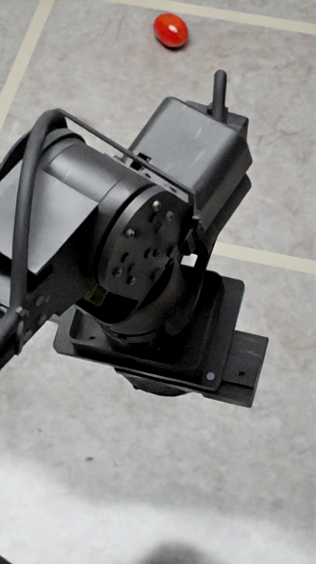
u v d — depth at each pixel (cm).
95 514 106.6
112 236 62.7
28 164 62.1
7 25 136.7
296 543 104.7
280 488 107.4
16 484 108.3
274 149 126.6
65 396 112.6
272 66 132.5
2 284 61.9
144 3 137.8
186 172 71.0
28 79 132.5
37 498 107.6
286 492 107.2
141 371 80.8
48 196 63.1
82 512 106.8
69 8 137.8
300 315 116.3
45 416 111.6
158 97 130.7
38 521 106.5
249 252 120.2
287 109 129.3
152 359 79.0
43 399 112.5
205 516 106.2
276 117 128.8
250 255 120.0
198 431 110.4
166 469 108.6
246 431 110.3
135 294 68.0
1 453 109.9
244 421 110.8
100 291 71.7
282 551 104.4
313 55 133.1
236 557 104.3
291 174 124.9
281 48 133.8
